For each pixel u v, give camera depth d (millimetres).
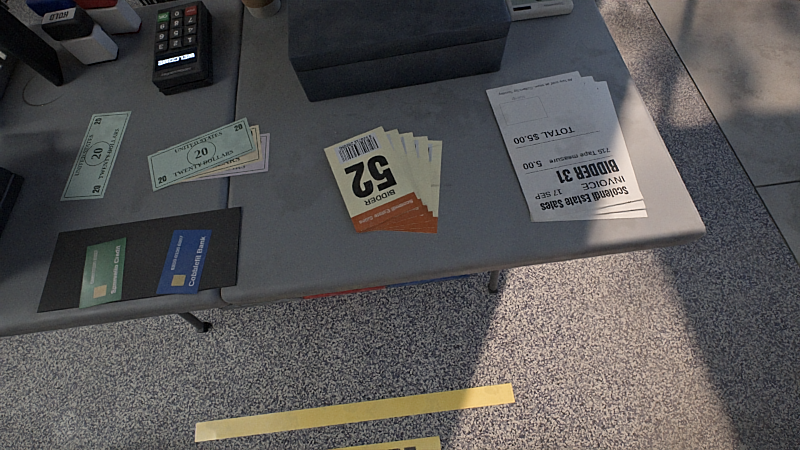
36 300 458
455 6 475
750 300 1066
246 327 1158
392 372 1071
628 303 1091
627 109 495
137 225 485
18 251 488
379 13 482
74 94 595
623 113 493
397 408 1032
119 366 1144
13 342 1204
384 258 441
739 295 1074
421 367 1069
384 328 1122
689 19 1505
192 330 1169
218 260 455
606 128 483
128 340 1174
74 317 446
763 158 1237
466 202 461
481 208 456
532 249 430
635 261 1138
